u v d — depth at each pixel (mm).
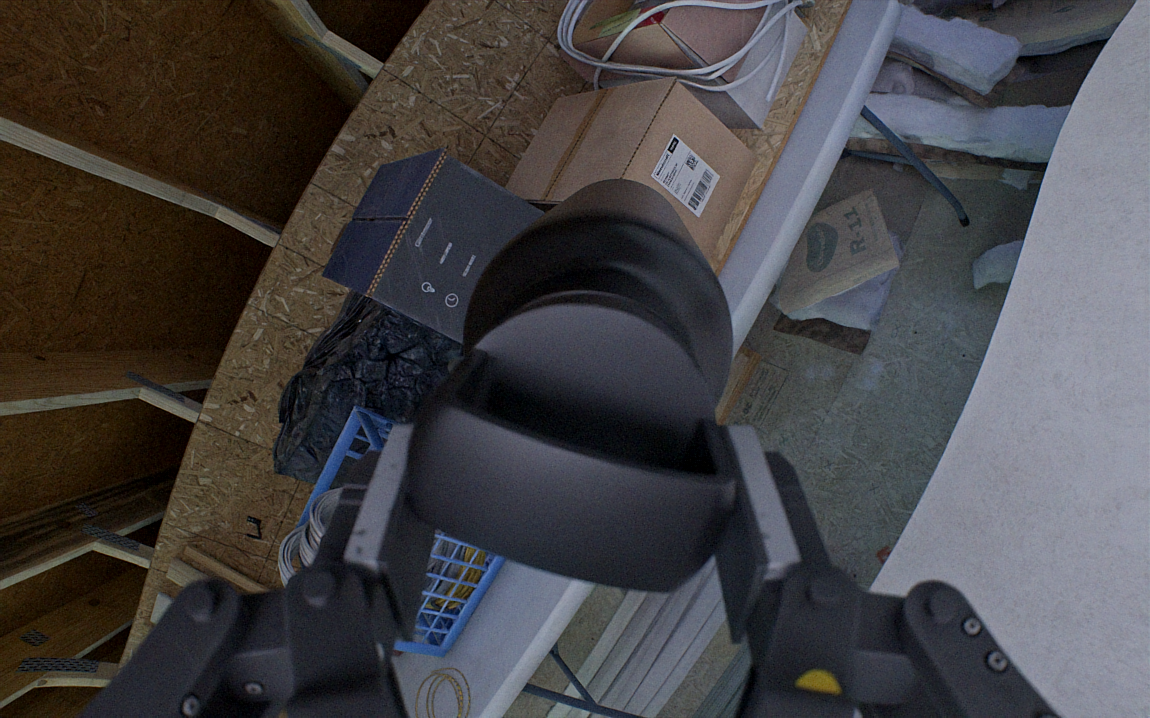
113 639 2364
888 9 901
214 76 1465
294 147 2166
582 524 90
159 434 2182
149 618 1729
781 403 1669
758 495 97
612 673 1673
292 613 74
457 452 90
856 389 1503
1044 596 394
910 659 70
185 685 61
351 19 1964
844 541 1361
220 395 1699
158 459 2250
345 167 1698
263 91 1751
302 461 1561
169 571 1718
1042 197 516
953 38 1166
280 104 1896
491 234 912
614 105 979
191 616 71
